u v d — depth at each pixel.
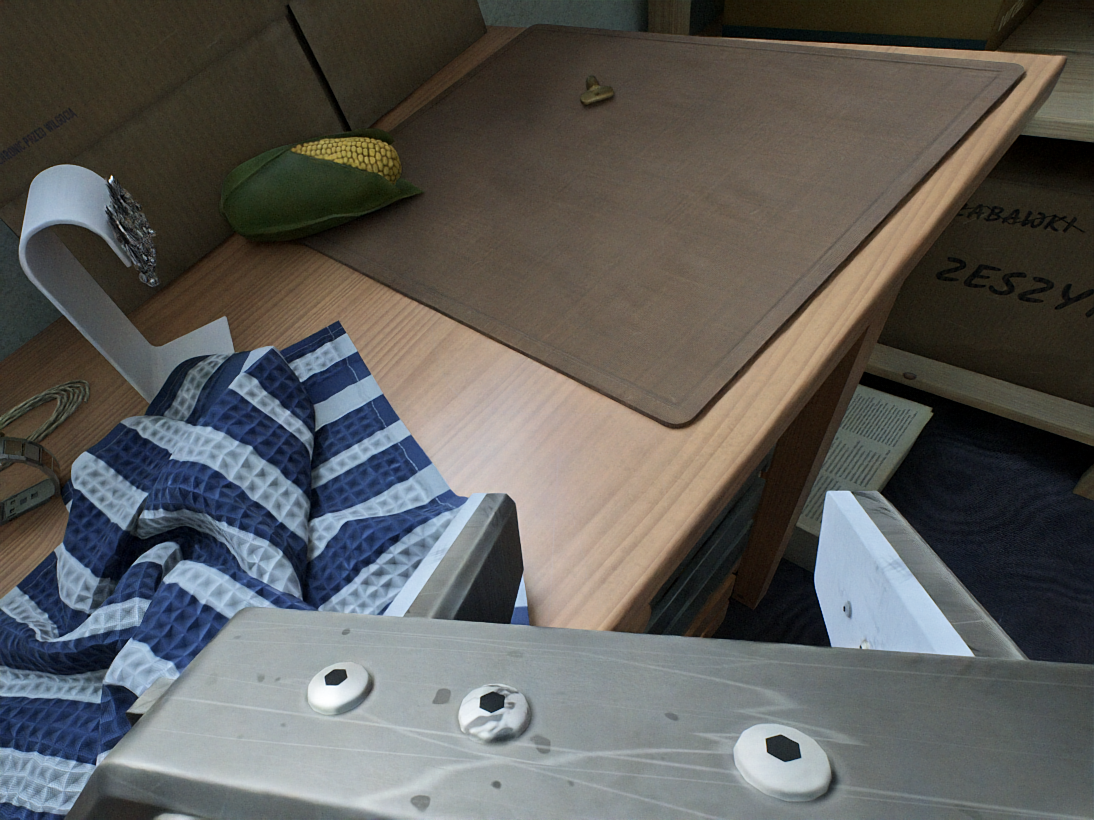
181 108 0.465
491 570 0.105
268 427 0.317
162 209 0.479
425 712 0.052
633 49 0.501
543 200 0.419
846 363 0.520
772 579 0.981
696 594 0.688
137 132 0.453
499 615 0.110
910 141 0.352
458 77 0.570
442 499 0.304
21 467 0.421
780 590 0.969
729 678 0.050
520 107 0.499
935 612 0.070
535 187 0.431
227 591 0.249
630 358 0.320
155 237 0.482
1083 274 0.770
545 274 0.376
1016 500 0.946
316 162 0.425
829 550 0.104
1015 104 0.351
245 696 0.058
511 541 0.119
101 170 0.447
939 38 0.727
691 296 0.333
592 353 0.329
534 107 0.493
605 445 0.299
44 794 0.268
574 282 0.365
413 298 0.402
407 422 0.344
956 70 0.376
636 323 0.333
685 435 0.290
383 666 0.058
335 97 0.531
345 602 0.285
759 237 0.343
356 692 0.055
